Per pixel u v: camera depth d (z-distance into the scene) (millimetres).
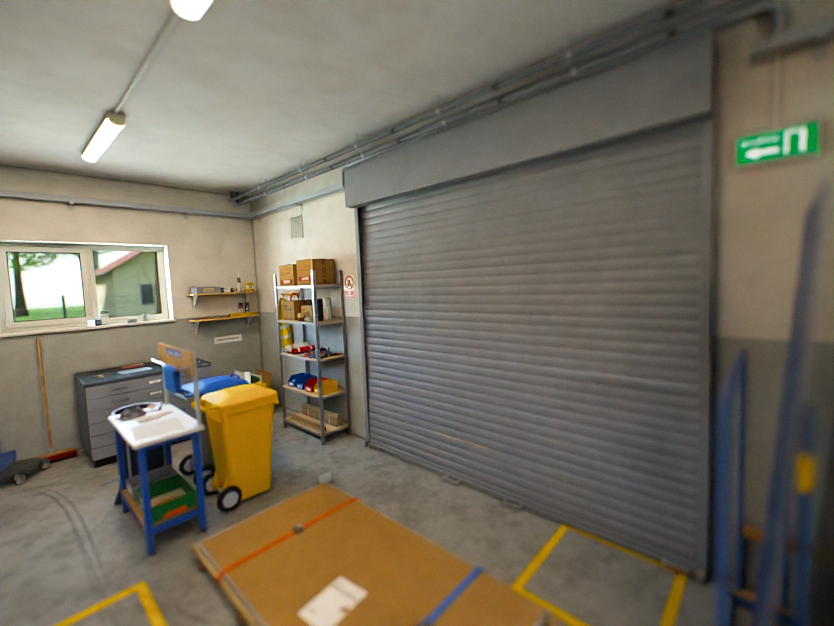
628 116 2236
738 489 2065
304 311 4698
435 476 3595
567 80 2597
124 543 2820
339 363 4741
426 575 2204
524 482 3040
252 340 6050
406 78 2662
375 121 3352
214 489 3363
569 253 2702
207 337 5566
